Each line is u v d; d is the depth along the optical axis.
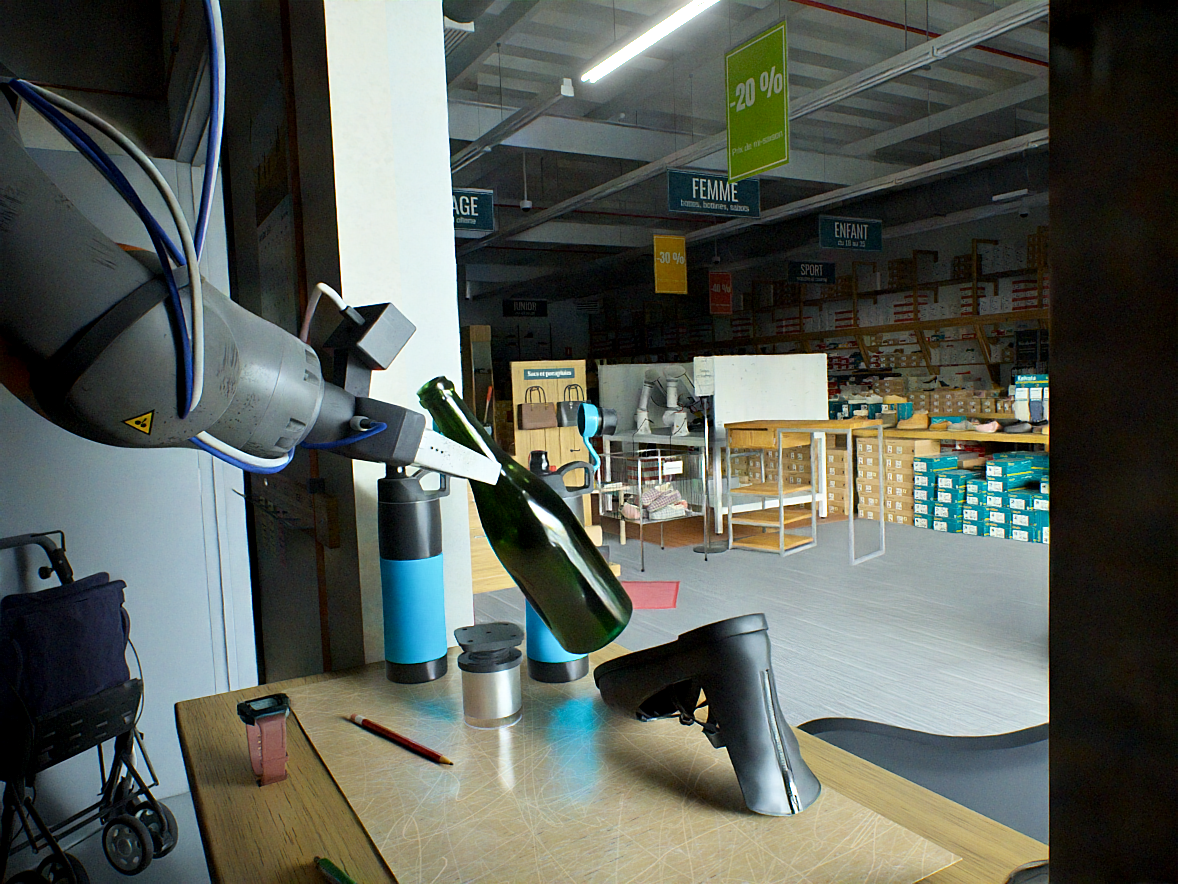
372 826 0.665
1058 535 0.274
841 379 15.724
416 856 0.620
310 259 1.178
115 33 2.788
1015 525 6.453
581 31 7.164
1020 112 10.081
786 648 4.117
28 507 2.588
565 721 0.857
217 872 0.613
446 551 1.124
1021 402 6.765
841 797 0.681
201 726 0.887
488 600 5.281
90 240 0.474
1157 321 0.244
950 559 5.901
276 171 1.335
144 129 2.842
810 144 11.096
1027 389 6.737
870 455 7.599
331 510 1.134
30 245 0.454
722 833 0.634
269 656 1.777
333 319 1.088
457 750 0.799
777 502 7.472
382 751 0.803
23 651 2.107
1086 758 0.271
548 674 0.964
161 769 2.801
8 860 2.477
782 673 3.773
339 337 0.682
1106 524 0.260
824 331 15.697
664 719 0.852
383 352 0.661
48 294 0.460
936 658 3.888
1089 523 0.265
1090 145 0.256
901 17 7.142
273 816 0.691
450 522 1.125
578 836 0.638
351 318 0.662
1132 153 0.246
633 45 5.170
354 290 1.048
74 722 2.201
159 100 2.861
